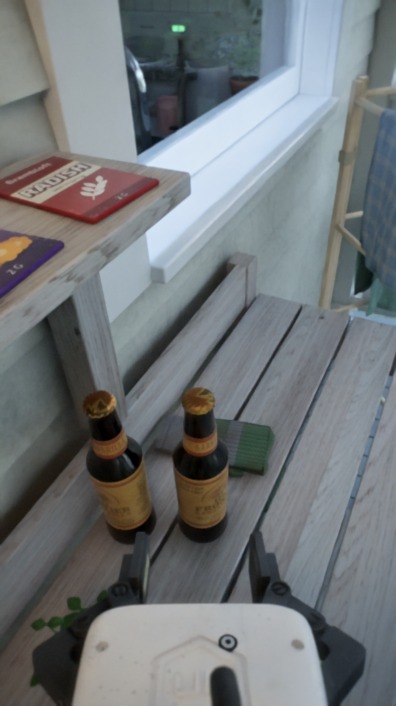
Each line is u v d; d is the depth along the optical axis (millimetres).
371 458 683
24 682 494
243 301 943
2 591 502
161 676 191
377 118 1693
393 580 558
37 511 537
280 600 247
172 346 738
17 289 268
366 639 513
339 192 1297
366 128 1728
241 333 899
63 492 555
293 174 1203
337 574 565
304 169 1270
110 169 382
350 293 2168
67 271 286
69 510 577
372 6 1413
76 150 478
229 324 907
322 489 649
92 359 523
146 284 673
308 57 1229
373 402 761
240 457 674
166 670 195
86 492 601
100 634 211
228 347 870
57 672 217
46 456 602
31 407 546
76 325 490
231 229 917
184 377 782
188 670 195
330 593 549
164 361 713
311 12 1168
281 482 659
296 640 210
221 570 573
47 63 425
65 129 460
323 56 1213
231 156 966
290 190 1205
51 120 460
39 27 408
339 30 1165
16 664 506
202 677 192
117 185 359
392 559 576
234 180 877
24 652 515
